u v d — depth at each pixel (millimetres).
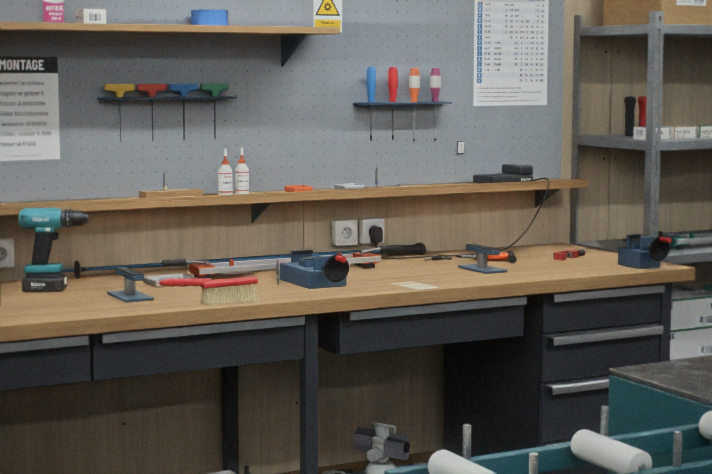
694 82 5216
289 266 4069
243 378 4489
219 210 4390
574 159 4975
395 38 4599
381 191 4462
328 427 4651
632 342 4389
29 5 4037
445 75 4702
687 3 4687
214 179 4356
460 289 4003
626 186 5120
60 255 4170
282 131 4446
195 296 3836
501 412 4449
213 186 4357
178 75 4267
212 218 4382
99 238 4220
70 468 4253
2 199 4059
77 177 4155
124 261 4264
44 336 3455
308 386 3877
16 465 4175
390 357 4733
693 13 4707
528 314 4287
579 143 4951
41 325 3449
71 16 4097
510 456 2342
